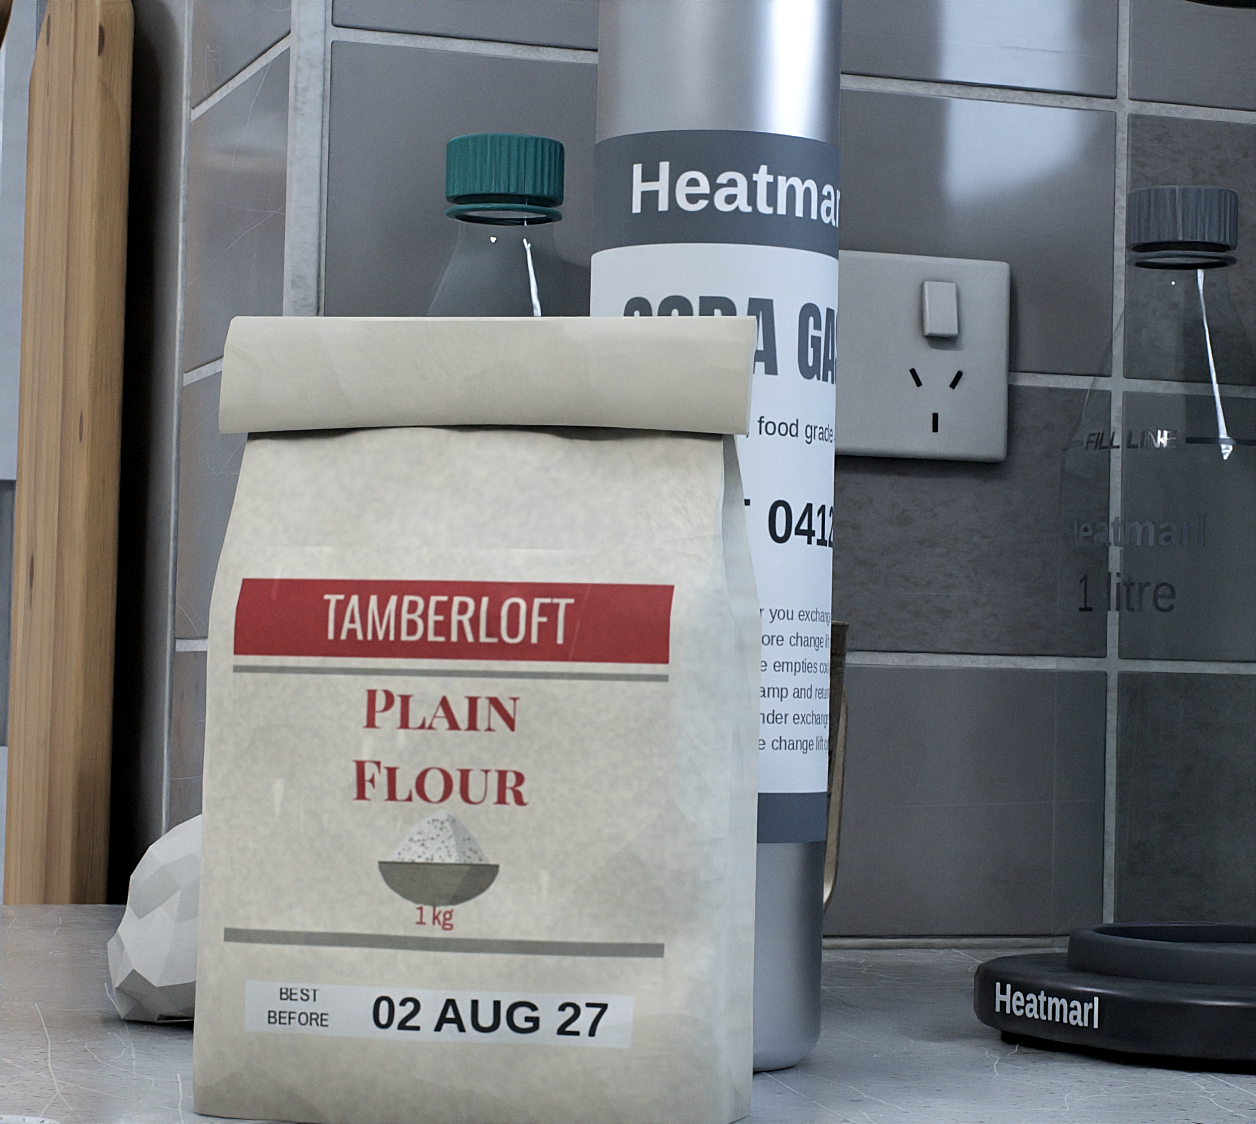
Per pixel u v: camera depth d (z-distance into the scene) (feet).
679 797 2.152
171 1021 2.833
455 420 2.260
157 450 4.476
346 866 2.184
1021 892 3.913
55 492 4.613
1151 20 4.012
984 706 3.905
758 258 2.544
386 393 2.271
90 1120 2.182
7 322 7.992
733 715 2.254
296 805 2.197
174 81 4.457
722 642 2.182
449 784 2.169
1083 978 2.717
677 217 2.545
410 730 2.174
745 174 2.544
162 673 4.387
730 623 2.201
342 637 2.194
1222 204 3.755
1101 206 3.980
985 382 3.891
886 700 3.862
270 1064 2.192
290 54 3.665
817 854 2.583
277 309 3.704
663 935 2.154
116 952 2.796
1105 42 3.988
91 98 4.447
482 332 2.269
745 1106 2.273
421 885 2.166
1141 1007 2.637
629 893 2.145
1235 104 4.048
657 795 2.148
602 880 2.148
